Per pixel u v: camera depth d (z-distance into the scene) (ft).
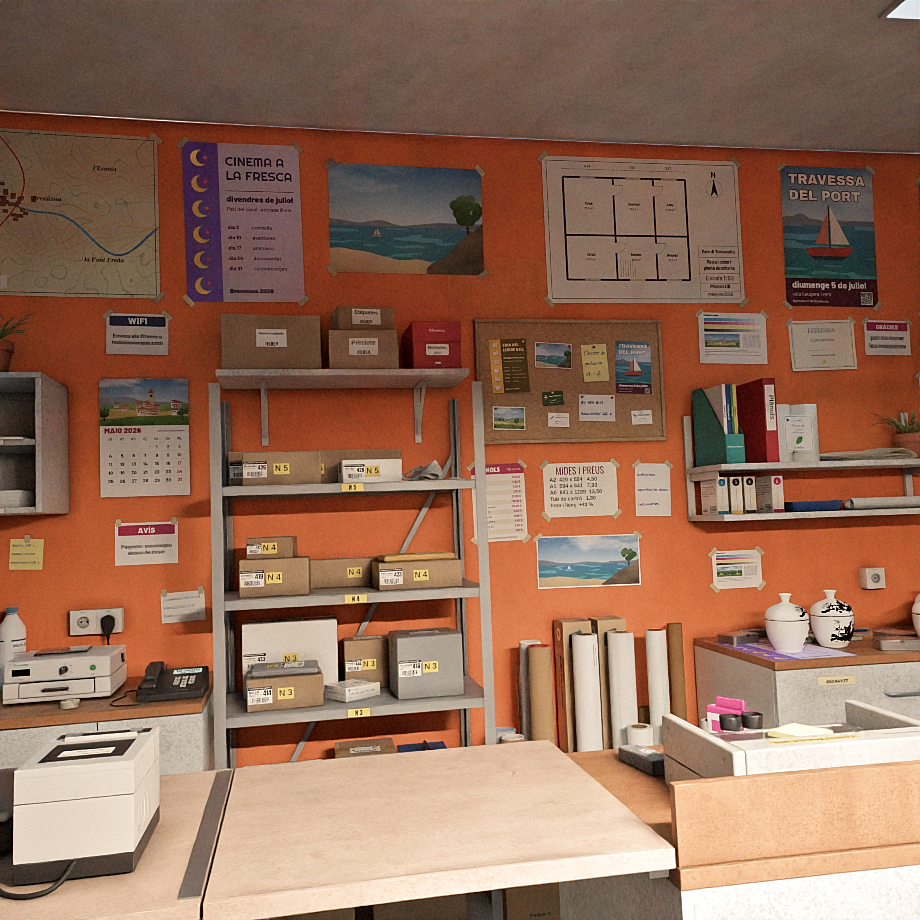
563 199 11.406
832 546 11.782
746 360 11.734
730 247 11.804
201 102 10.111
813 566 11.710
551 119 10.849
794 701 9.401
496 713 10.776
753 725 4.844
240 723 8.809
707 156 11.838
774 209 11.971
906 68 10.005
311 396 10.623
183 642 10.152
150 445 10.213
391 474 9.565
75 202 10.267
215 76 9.543
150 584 10.129
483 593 9.352
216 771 5.426
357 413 10.713
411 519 10.746
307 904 3.631
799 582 11.656
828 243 12.083
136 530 10.138
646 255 11.569
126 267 10.321
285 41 8.901
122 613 9.969
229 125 10.668
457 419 10.882
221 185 10.594
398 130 10.990
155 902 3.591
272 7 8.320
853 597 11.786
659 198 11.660
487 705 9.276
